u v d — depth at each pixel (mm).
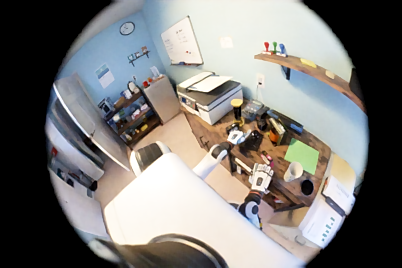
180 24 816
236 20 479
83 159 1324
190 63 1256
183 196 108
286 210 652
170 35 1082
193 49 1022
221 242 70
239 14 424
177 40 1077
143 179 132
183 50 1158
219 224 82
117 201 115
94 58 966
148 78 1858
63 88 481
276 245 56
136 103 2077
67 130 1039
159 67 1996
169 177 127
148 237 79
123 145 2092
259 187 406
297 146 554
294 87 538
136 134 2103
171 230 84
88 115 1120
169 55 1503
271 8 257
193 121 1109
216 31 667
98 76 1221
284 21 277
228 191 1194
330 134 439
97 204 1206
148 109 1917
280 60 358
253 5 307
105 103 1351
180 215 95
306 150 516
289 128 652
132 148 2046
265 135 684
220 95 745
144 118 2215
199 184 118
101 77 1279
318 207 303
